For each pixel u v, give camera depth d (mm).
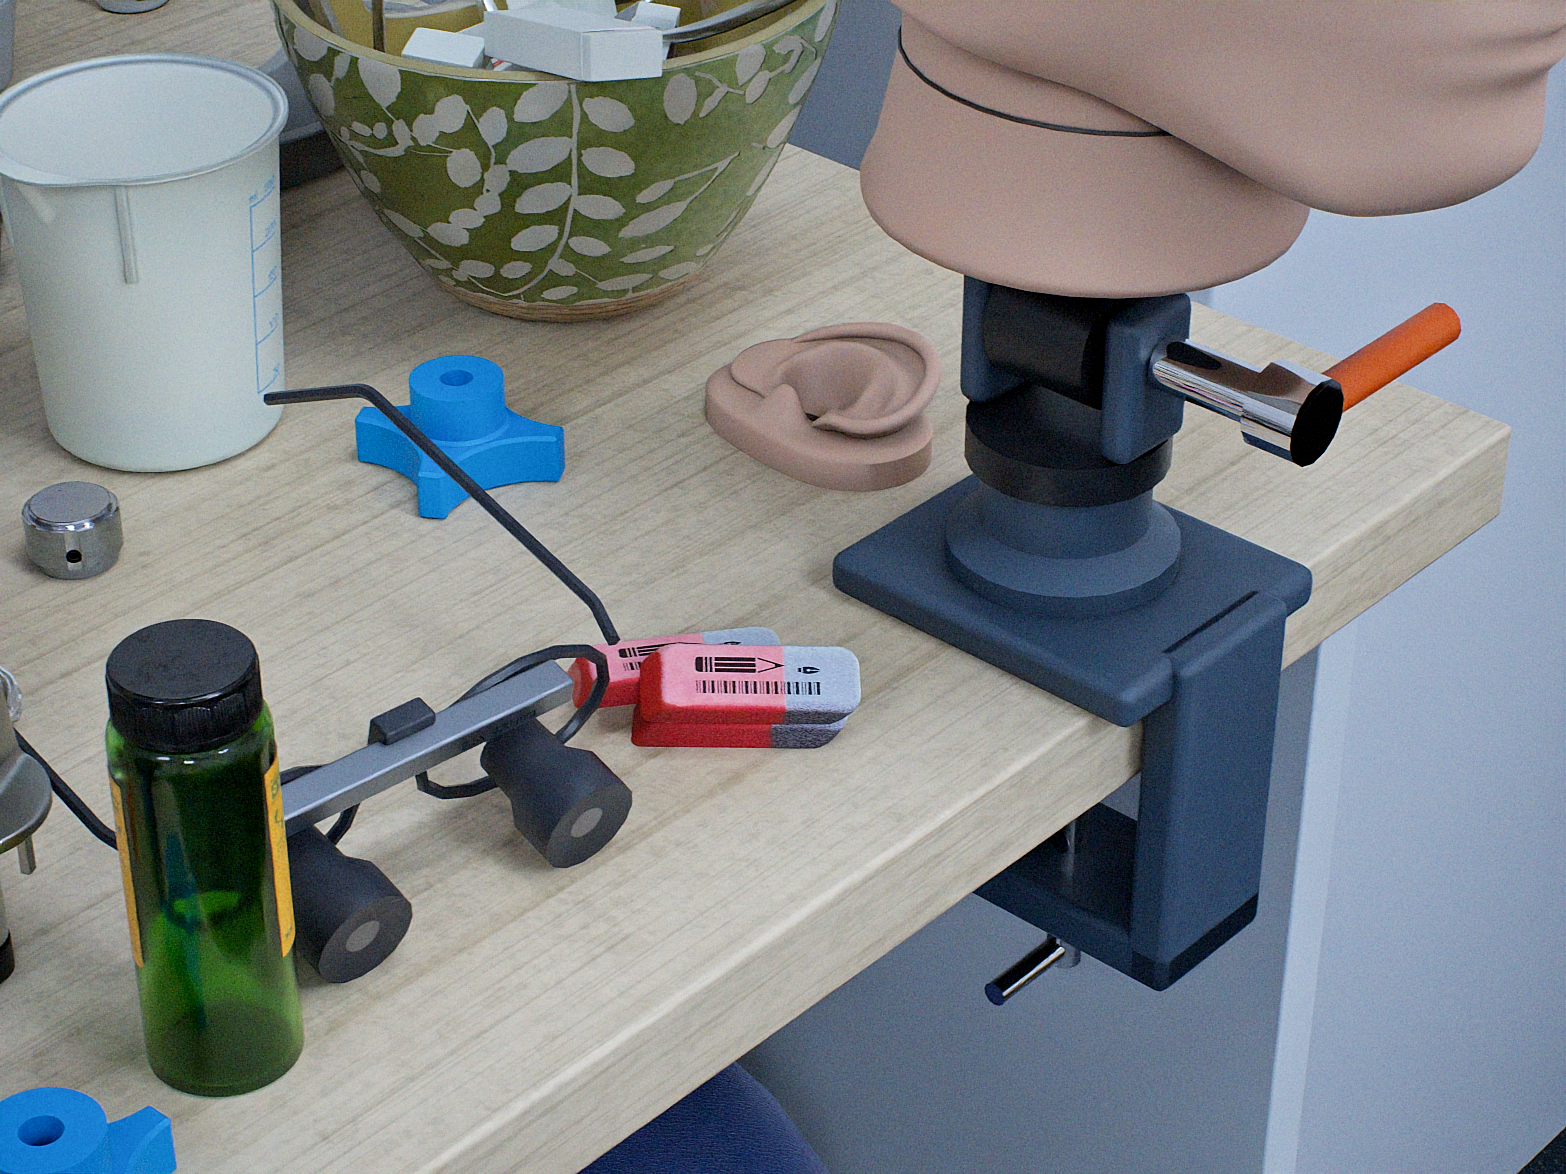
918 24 760
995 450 821
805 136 1203
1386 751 1339
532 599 860
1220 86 697
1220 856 862
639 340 977
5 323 986
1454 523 931
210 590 863
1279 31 684
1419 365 1236
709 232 959
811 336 936
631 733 809
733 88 911
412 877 762
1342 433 933
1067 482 815
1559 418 1347
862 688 826
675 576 870
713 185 939
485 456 899
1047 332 806
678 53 1029
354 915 714
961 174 759
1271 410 776
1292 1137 1107
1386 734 1333
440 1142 687
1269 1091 1082
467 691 759
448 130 905
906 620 847
